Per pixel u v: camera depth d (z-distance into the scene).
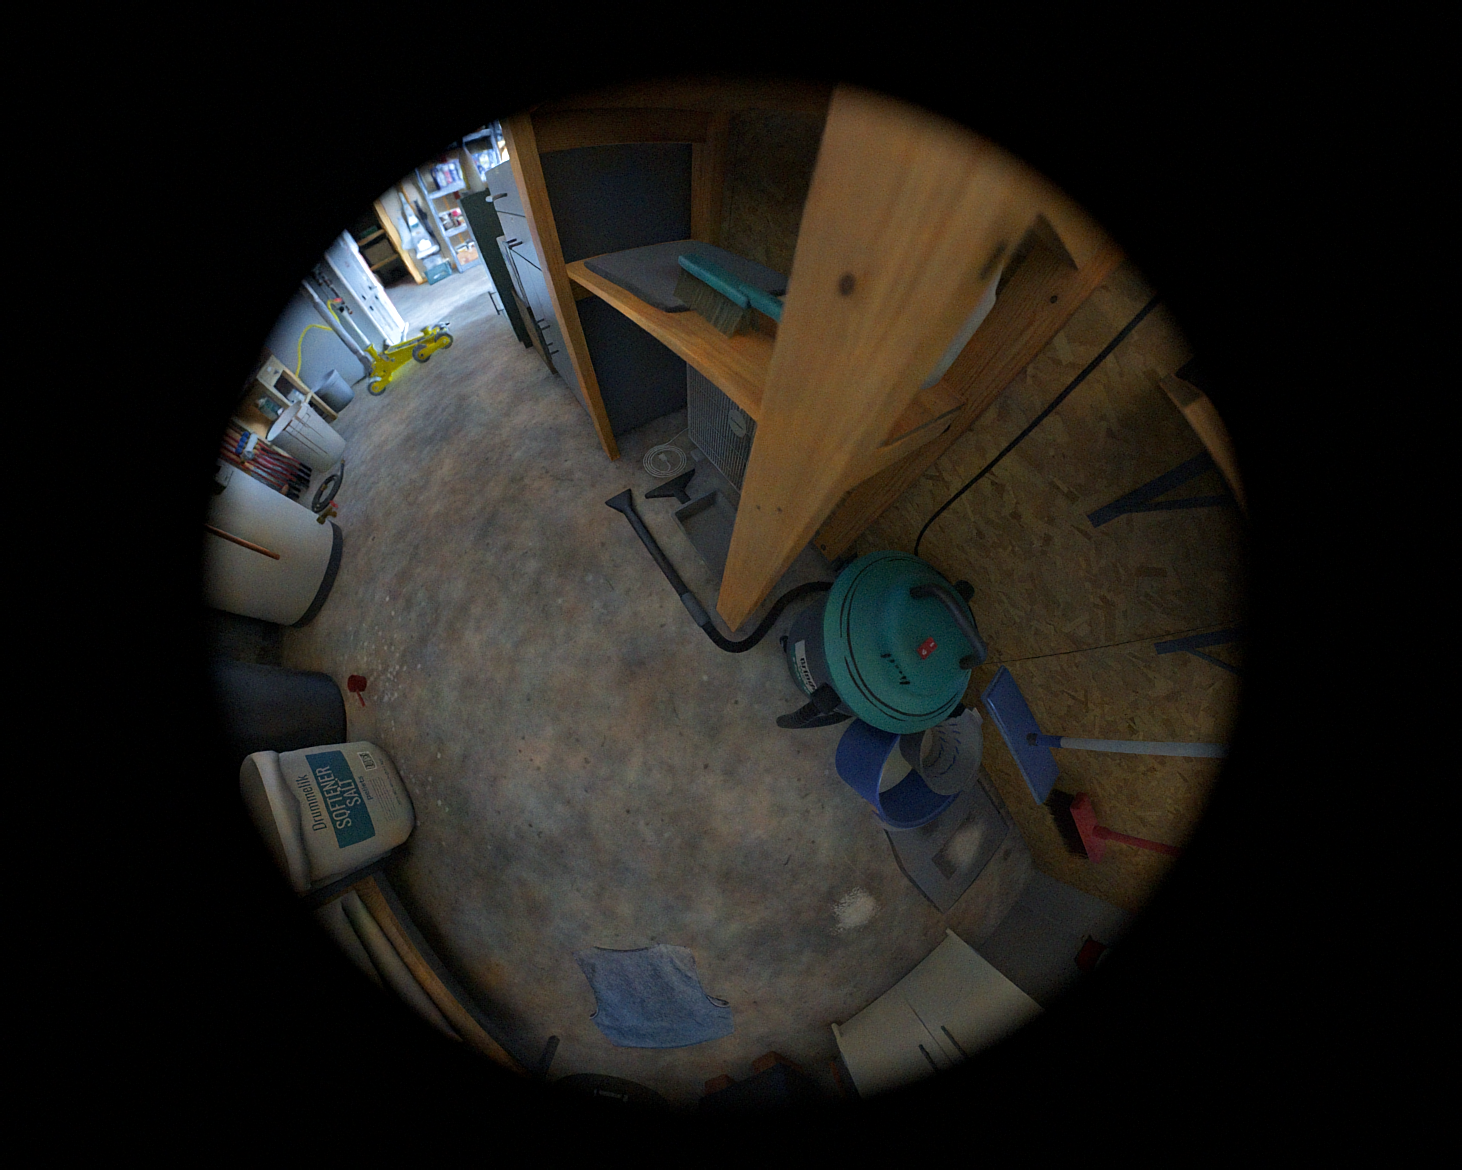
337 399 0.957
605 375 0.766
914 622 0.405
